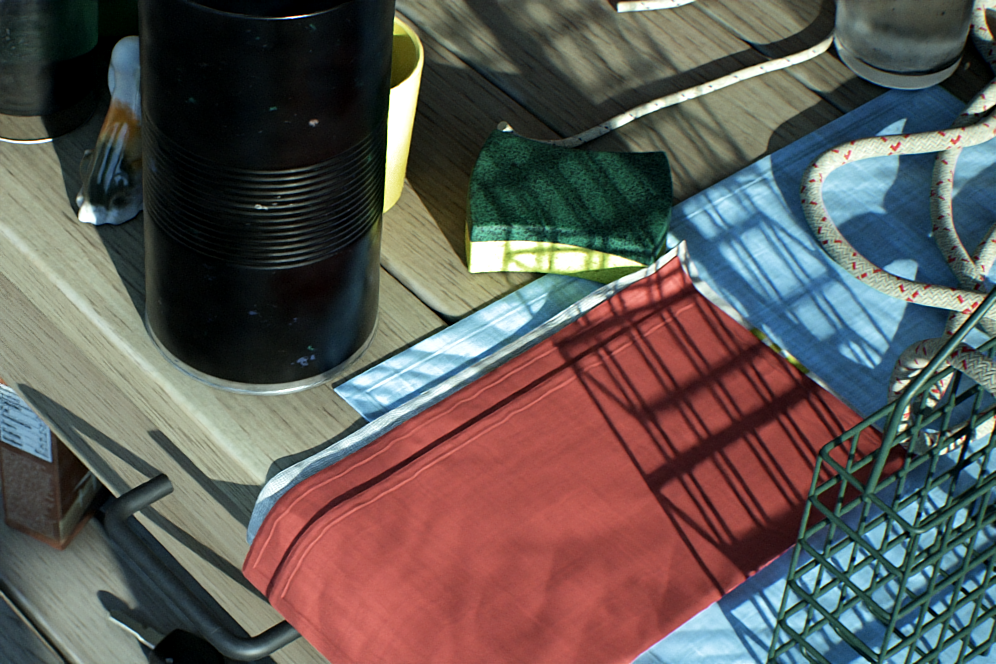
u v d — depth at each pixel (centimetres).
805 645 97.2
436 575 103.5
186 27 98.1
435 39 128.5
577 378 111.1
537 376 111.3
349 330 110.5
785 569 104.4
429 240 117.8
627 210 115.0
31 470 180.9
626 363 111.7
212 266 106.3
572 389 110.6
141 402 113.9
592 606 102.5
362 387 111.2
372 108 102.5
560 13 129.4
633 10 129.5
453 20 128.9
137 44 114.1
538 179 116.4
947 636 102.0
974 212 119.5
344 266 107.3
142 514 122.6
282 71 98.4
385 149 106.4
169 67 100.3
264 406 110.6
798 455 108.1
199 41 98.2
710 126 123.5
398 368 112.0
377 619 102.9
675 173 121.1
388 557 104.0
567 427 109.1
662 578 103.5
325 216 104.6
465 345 113.0
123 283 115.7
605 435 108.8
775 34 128.6
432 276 116.1
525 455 108.0
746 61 127.0
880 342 113.4
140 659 179.0
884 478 106.7
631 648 100.9
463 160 121.6
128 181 117.0
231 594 118.3
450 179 120.6
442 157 121.7
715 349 112.4
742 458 108.0
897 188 120.5
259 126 100.4
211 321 108.6
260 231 104.3
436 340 113.2
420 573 103.5
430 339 113.3
